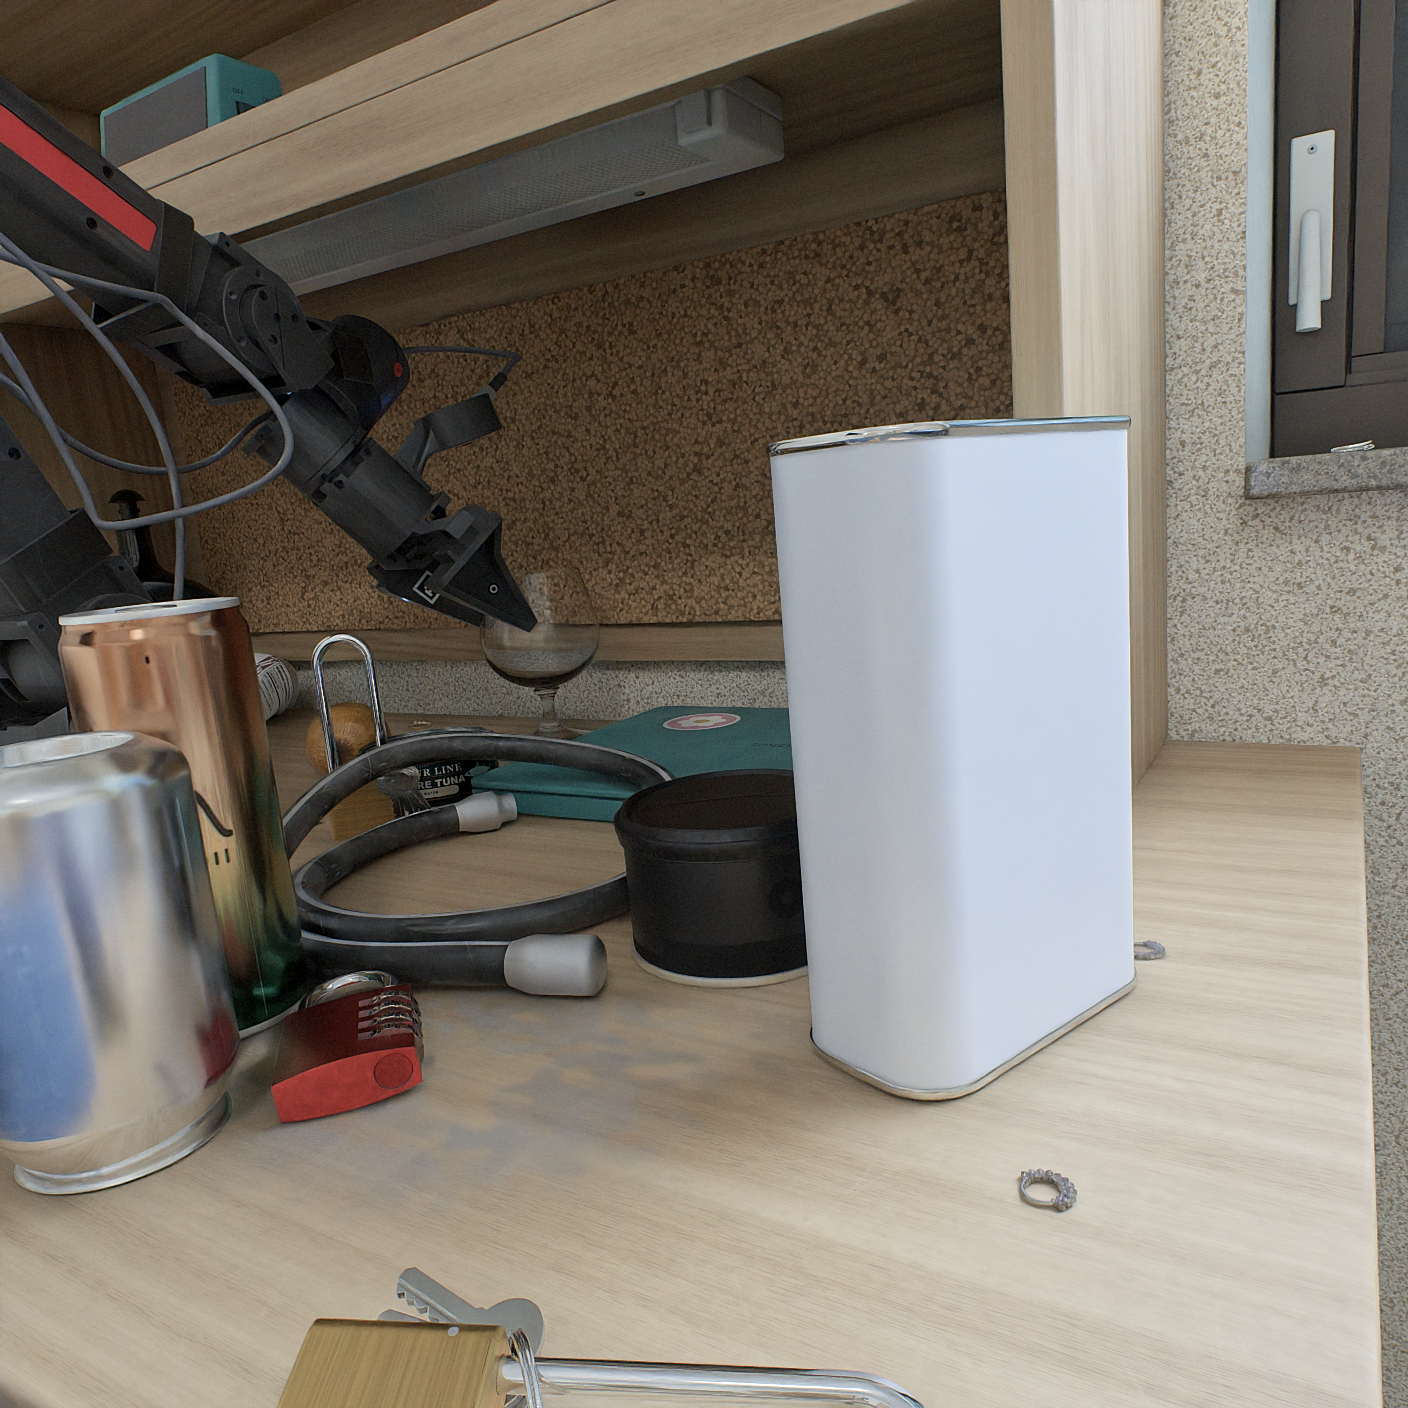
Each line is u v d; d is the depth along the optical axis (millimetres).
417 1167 276
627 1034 336
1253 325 627
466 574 677
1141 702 554
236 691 343
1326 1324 200
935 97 601
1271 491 565
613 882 432
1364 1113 263
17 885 255
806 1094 293
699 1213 248
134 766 272
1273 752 591
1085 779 307
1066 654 295
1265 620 606
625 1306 221
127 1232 260
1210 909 391
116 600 519
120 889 266
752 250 702
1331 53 707
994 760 278
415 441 699
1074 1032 313
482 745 580
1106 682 309
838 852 287
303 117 560
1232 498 602
